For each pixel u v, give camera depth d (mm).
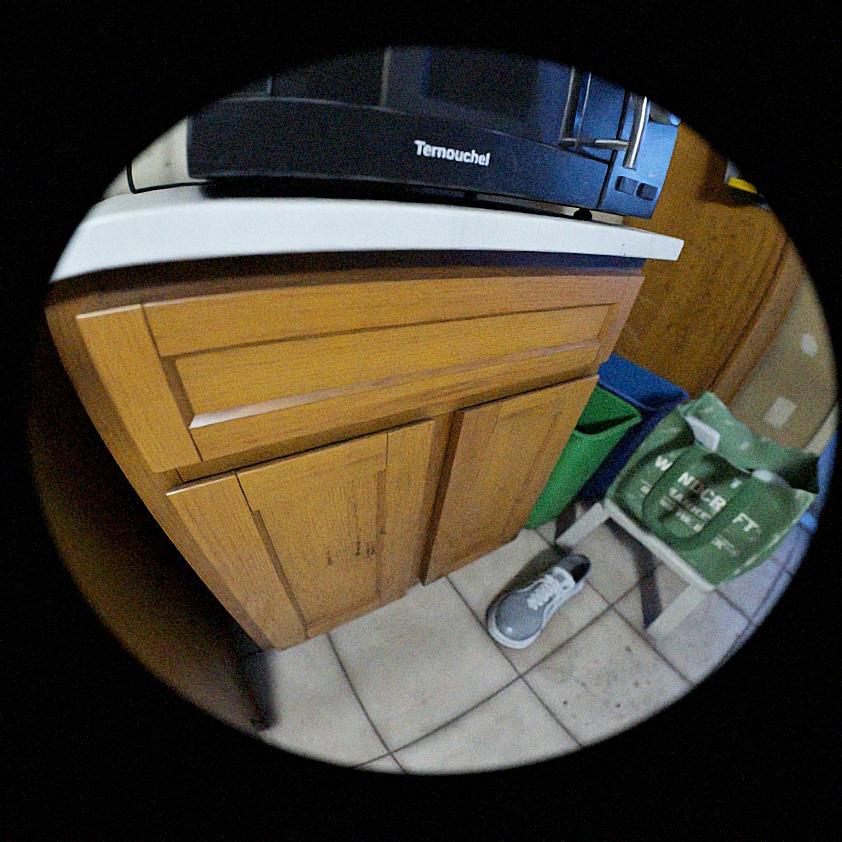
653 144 305
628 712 589
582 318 416
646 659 694
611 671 673
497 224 248
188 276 199
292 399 275
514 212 299
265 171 179
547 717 591
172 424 229
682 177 775
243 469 291
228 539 325
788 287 799
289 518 363
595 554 937
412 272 279
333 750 507
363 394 303
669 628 696
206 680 389
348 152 194
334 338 264
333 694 601
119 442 234
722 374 867
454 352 339
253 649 650
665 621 704
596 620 775
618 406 829
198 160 158
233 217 164
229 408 253
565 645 722
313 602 510
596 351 468
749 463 667
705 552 650
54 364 283
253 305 212
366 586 568
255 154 171
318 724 548
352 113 180
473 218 235
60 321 170
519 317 357
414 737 549
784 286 765
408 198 323
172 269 192
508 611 730
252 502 313
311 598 499
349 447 335
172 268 191
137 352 191
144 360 195
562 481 811
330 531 416
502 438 494
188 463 253
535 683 650
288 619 490
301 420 286
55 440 256
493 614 737
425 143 212
